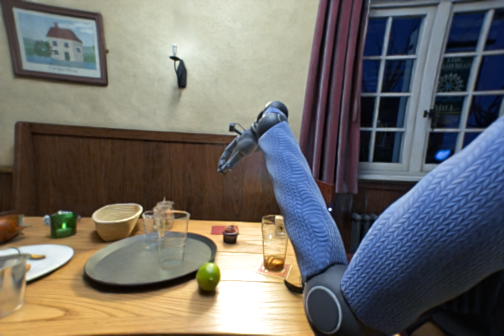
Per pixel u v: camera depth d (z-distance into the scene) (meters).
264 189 1.638
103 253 0.737
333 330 0.317
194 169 1.630
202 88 1.621
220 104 1.630
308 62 1.598
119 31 1.595
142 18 1.585
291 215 0.430
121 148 1.621
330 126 1.530
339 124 1.572
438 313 1.418
